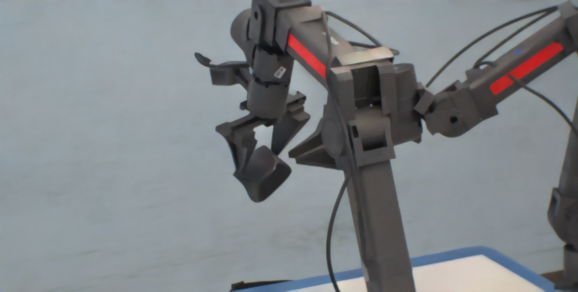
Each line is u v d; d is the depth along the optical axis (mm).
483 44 4097
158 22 3778
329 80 2143
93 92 3758
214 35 3834
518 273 2805
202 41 3827
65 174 3777
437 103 2522
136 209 3859
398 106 2510
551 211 2600
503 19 4102
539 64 2506
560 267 4326
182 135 3860
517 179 4219
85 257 3839
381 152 2165
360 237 2151
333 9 3929
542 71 2508
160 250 3904
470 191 4177
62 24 3697
